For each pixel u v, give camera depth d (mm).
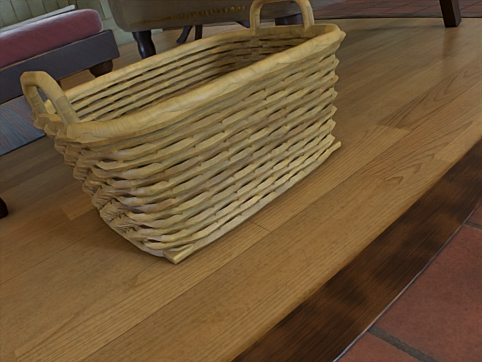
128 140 337
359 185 473
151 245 420
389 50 991
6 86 559
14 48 557
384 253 359
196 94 343
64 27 600
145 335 338
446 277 319
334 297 327
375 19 1432
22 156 889
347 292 329
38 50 582
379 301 312
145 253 447
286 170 481
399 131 575
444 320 283
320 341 292
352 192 463
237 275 383
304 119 470
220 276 387
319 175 514
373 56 968
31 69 578
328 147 547
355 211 430
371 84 783
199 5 827
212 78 653
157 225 395
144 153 344
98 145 331
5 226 586
